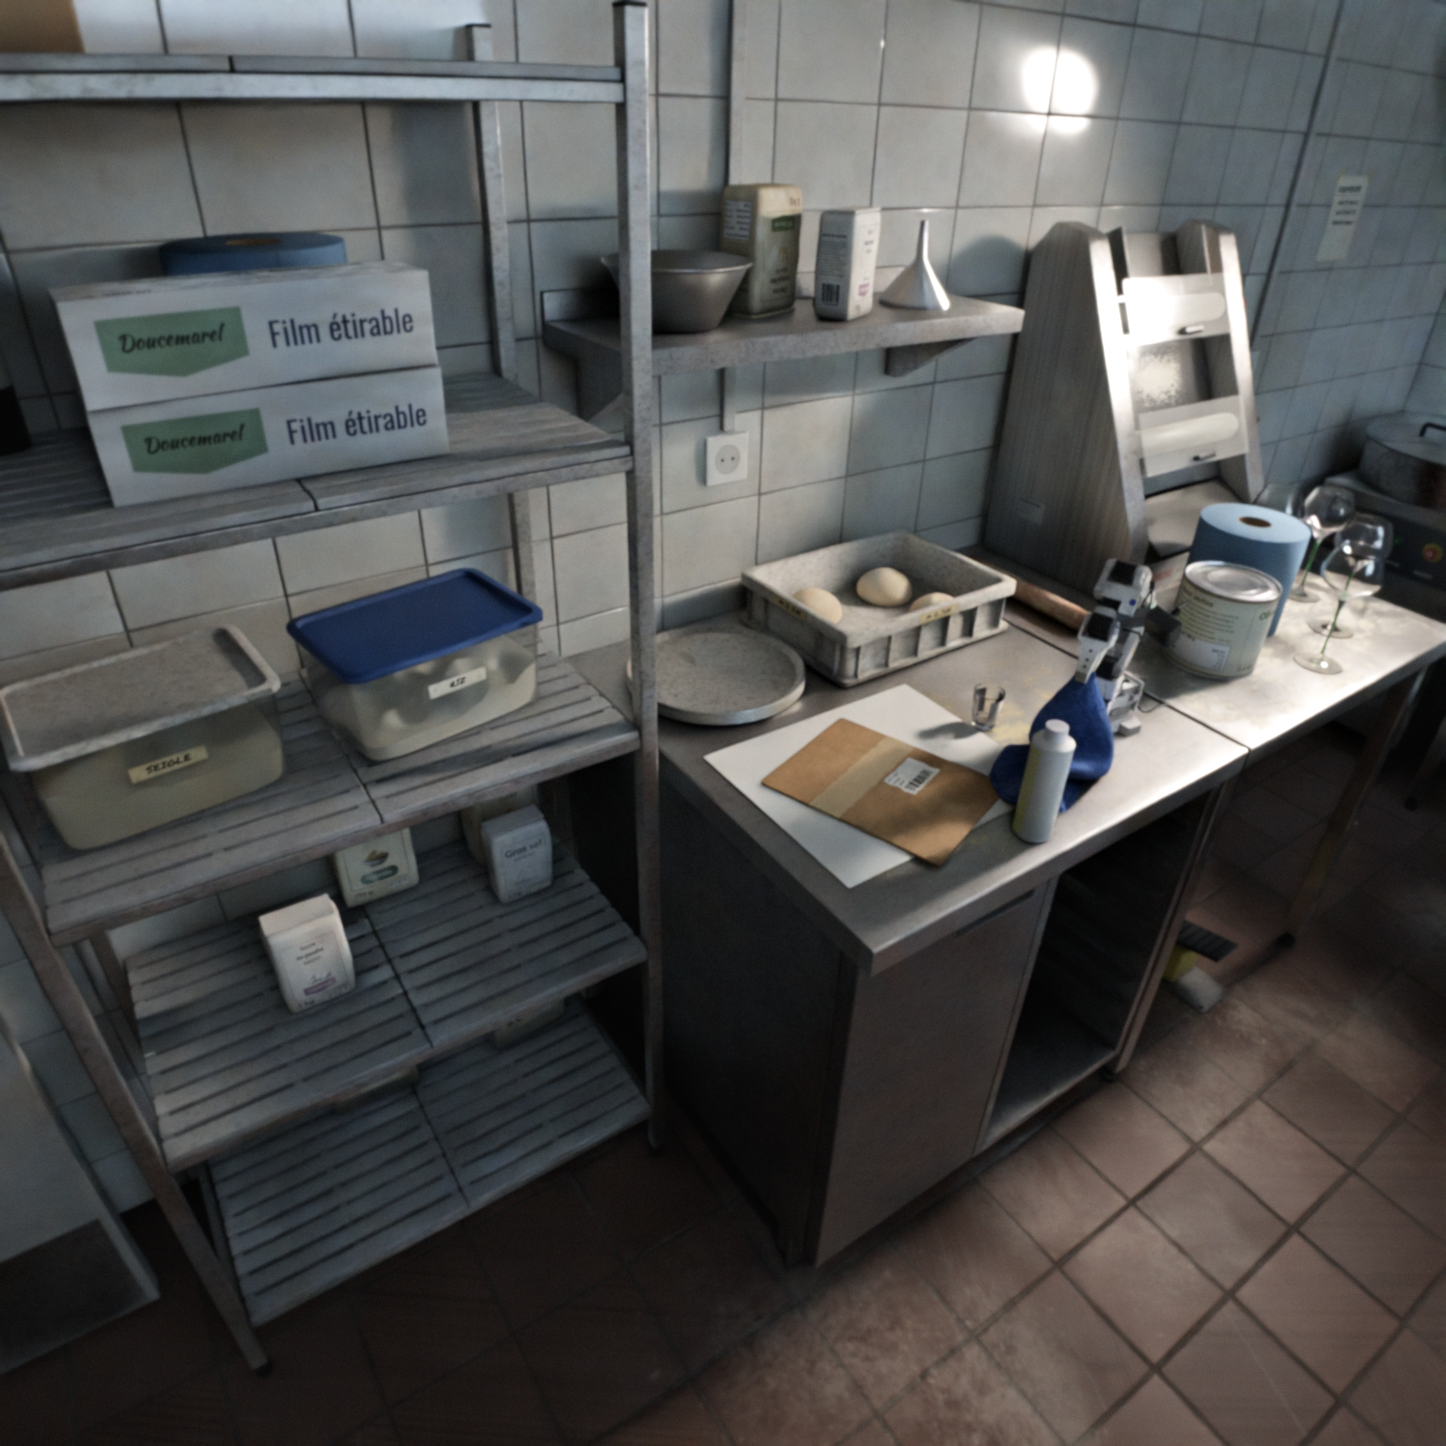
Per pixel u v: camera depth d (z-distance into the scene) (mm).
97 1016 1466
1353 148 2273
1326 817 2738
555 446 1065
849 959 1145
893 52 1474
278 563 1314
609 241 1365
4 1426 1369
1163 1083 1962
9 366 1041
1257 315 2352
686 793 1384
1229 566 1684
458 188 1221
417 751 1231
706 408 1587
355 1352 1490
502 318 1296
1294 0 1921
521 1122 1673
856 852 1232
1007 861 1229
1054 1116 1895
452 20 1128
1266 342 2439
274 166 1097
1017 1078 1789
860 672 1591
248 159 1080
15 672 1185
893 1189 1525
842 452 1799
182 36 993
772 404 1658
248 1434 1384
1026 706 1550
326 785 1158
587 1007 1928
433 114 1165
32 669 1195
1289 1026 2093
